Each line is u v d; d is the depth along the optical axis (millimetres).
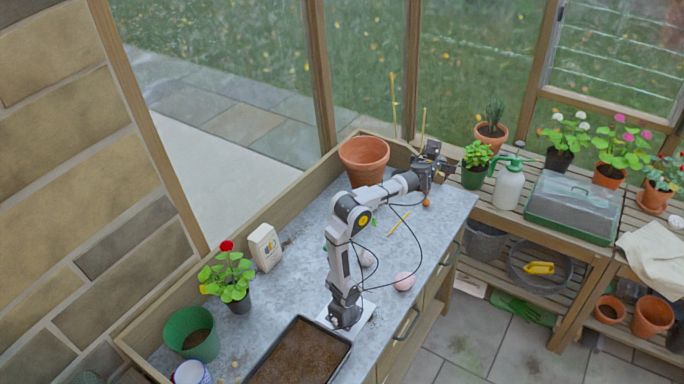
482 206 1706
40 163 709
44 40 634
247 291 1199
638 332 1796
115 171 871
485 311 2243
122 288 988
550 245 1629
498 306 2243
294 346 1107
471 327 2169
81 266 862
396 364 1878
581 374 1971
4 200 668
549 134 1697
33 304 779
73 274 854
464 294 2325
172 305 1122
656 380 1933
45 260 782
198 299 1213
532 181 1837
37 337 807
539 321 2170
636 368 1986
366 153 1655
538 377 1960
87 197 828
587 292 1683
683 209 1714
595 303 1698
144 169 940
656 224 1638
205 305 1237
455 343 2098
